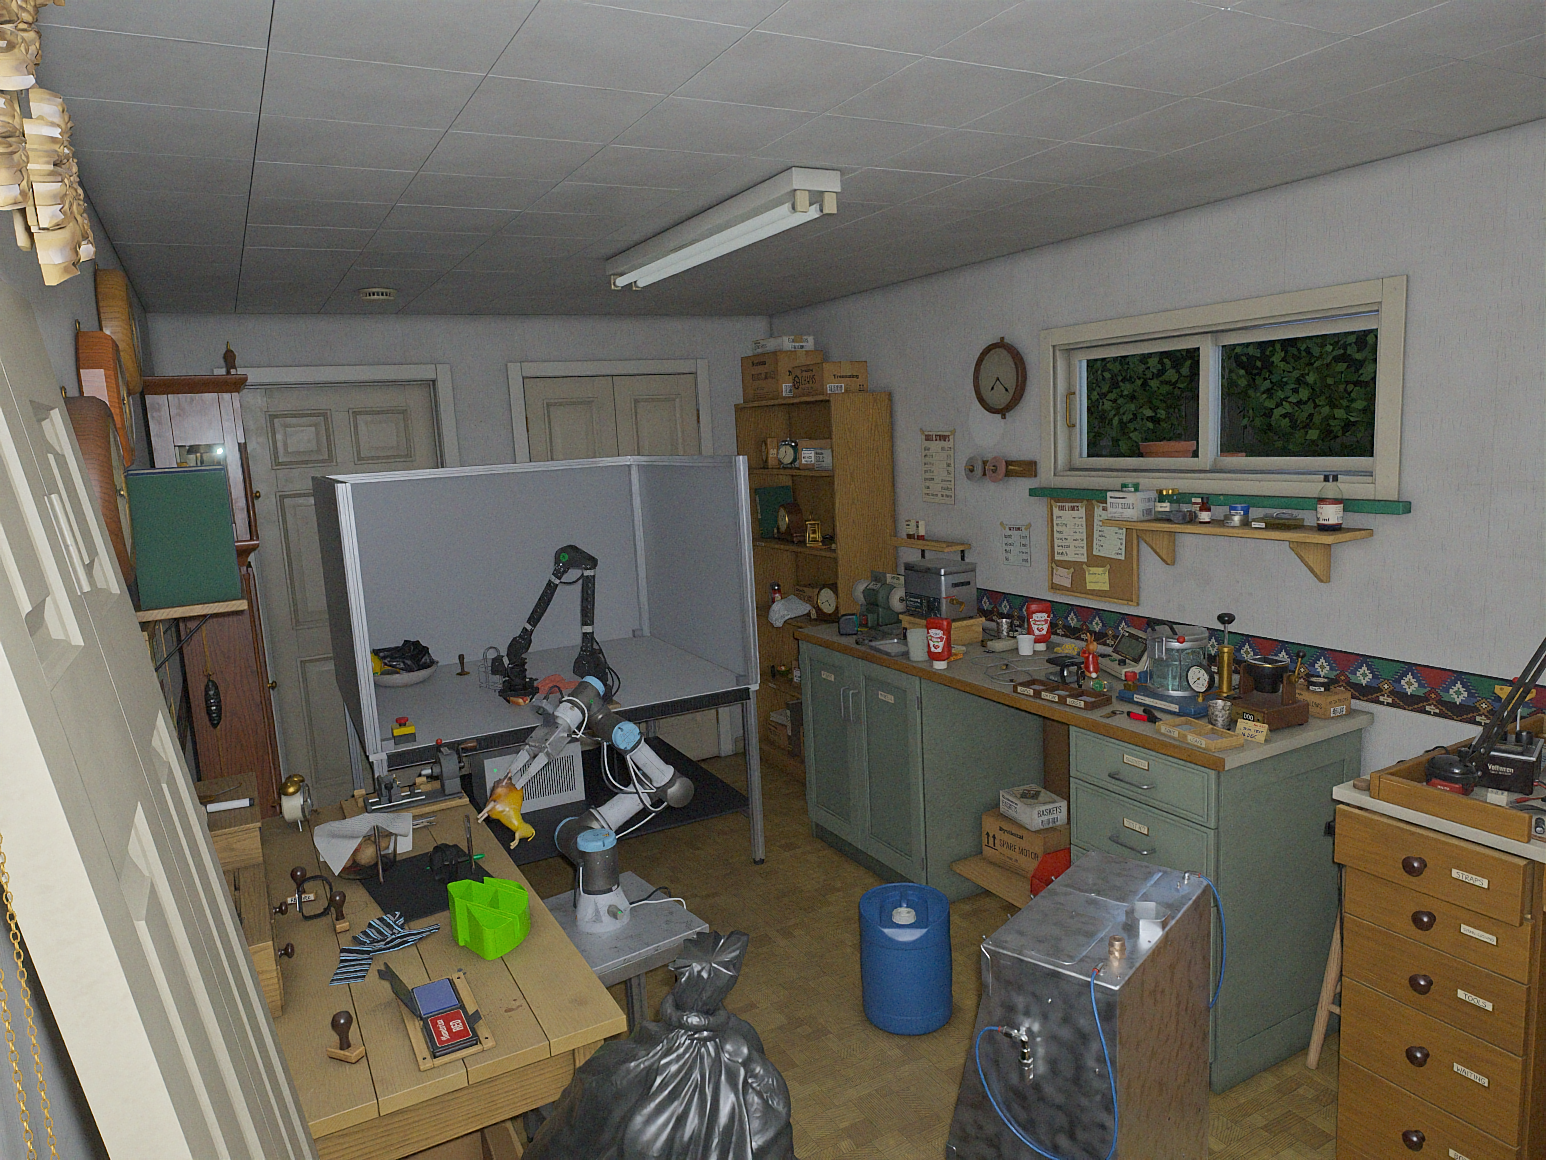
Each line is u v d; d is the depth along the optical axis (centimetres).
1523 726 221.7
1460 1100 190.8
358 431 439.4
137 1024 54.1
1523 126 218.3
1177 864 250.6
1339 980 270.9
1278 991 258.7
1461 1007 188.6
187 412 295.7
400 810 262.5
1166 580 316.4
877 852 374.0
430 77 155.0
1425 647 249.6
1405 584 252.0
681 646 453.9
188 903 81.4
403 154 195.3
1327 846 262.2
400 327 432.3
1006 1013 167.0
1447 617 244.2
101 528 98.3
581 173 216.3
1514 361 225.2
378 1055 159.9
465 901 192.1
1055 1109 163.6
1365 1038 206.3
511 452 460.7
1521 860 174.3
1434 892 186.5
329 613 414.7
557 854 361.5
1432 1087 195.2
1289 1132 236.4
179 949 75.4
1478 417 232.9
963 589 363.9
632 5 133.0
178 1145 55.7
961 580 363.0
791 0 133.9
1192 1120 186.2
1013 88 175.3
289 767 439.4
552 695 385.2
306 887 223.0
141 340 334.6
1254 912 250.2
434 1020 165.5
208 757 312.5
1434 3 147.4
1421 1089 197.2
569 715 233.4
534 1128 246.0
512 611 460.1
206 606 189.5
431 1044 159.0
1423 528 246.6
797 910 357.5
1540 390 221.5
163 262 289.6
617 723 233.0
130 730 79.2
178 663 299.3
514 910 200.6
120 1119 54.2
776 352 458.3
